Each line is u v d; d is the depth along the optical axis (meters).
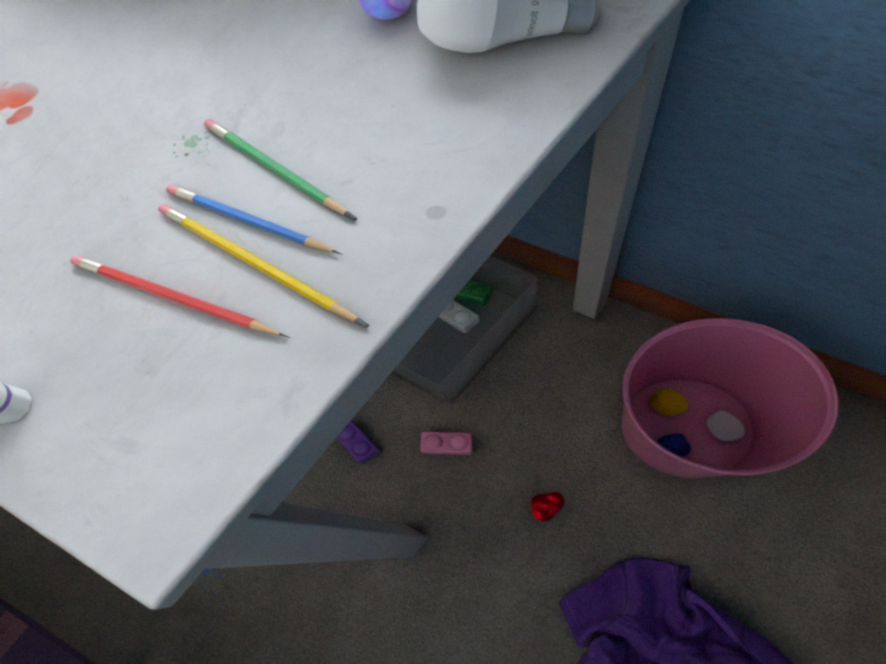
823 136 0.601
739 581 0.933
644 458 0.978
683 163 0.732
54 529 0.344
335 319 0.375
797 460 0.762
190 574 0.331
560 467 1.034
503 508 1.018
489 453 1.058
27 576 1.072
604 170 0.710
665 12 0.442
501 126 0.418
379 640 0.962
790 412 0.892
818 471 0.981
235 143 0.434
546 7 0.413
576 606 0.934
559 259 1.111
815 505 0.962
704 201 0.777
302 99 0.451
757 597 0.922
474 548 0.999
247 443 0.350
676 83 0.628
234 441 0.351
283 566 1.025
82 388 0.377
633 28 0.439
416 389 1.121
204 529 0.333
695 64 0.596
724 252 0.857
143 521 0.339
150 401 0.368
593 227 0.837
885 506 0.949
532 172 0.403
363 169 0.418
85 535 0.340
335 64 0.461
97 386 0.377
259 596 1.011
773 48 0.541
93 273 0.411
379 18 0.464
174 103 0.466
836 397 0.786
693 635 0.871
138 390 0.372
